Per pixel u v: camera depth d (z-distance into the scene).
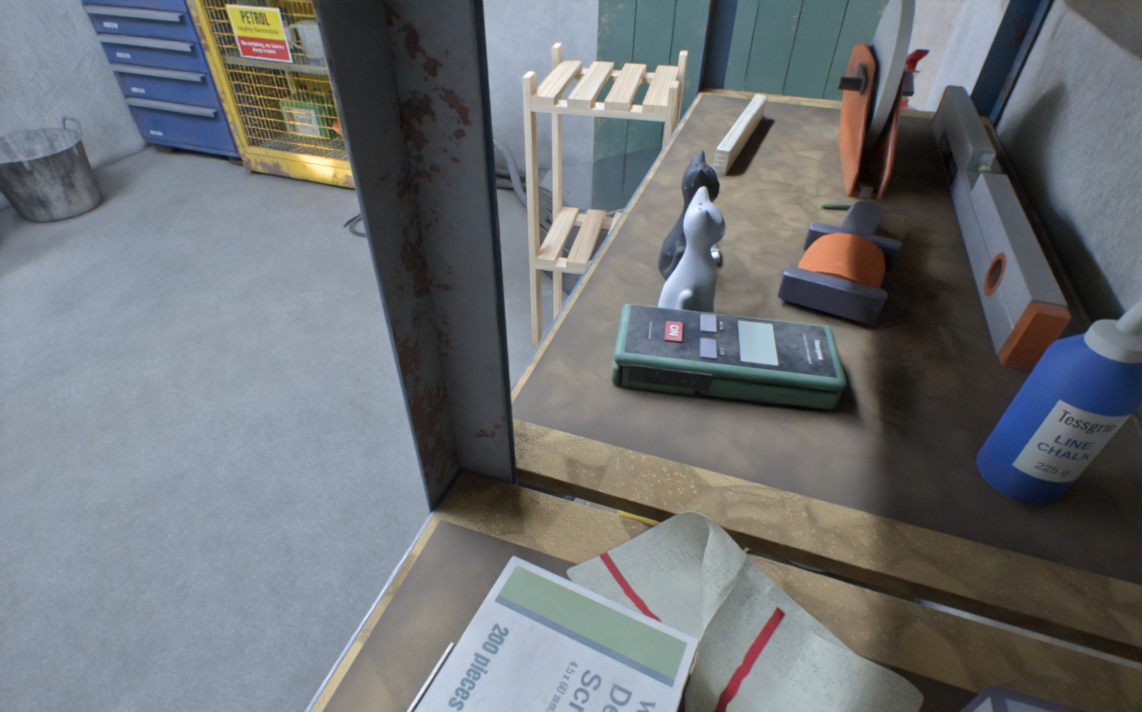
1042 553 0.355
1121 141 0.565
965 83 1.137
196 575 1.391
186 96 2.982
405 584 0.339
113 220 2.714
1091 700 0.294
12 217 2.734
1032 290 0.466
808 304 0.532
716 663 0.284
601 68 1.452
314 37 2.524
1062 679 0.302
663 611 0.325
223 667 1.235
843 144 0.801
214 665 1.238
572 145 2.945
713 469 0.403
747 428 0.431
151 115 3.138
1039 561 0.352
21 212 2.670
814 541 0.361
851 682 0.276
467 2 0.221
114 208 2.804
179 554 1.432
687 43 2.407
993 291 0.530
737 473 0.400
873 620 0.325
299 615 1.319
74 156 2.642
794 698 0.279
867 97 0.715
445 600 0.332
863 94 0.729
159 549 1.443
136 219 2.722
